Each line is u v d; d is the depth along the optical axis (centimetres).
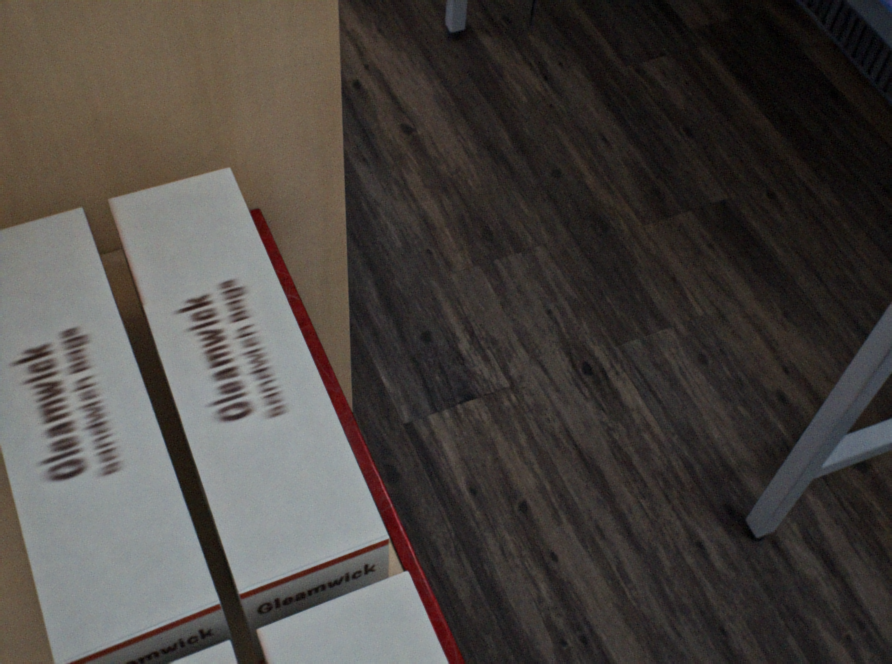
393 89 205.2
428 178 191.9
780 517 147.4
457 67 209.7
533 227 186.3
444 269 179.9
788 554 152.4
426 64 209.8
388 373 167.2
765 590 149.0
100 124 44.7
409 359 168.9
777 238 187.5
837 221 190.5
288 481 36.1
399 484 156.0
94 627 32.9
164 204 43.0
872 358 115.2
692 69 212.7
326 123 50.2
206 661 32.4
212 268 41.2
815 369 171.5
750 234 187.7
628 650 143.1
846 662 143.6
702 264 183.2
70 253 41.3
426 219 186.2
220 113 47.0
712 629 145.4
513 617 145.1
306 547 34.7
